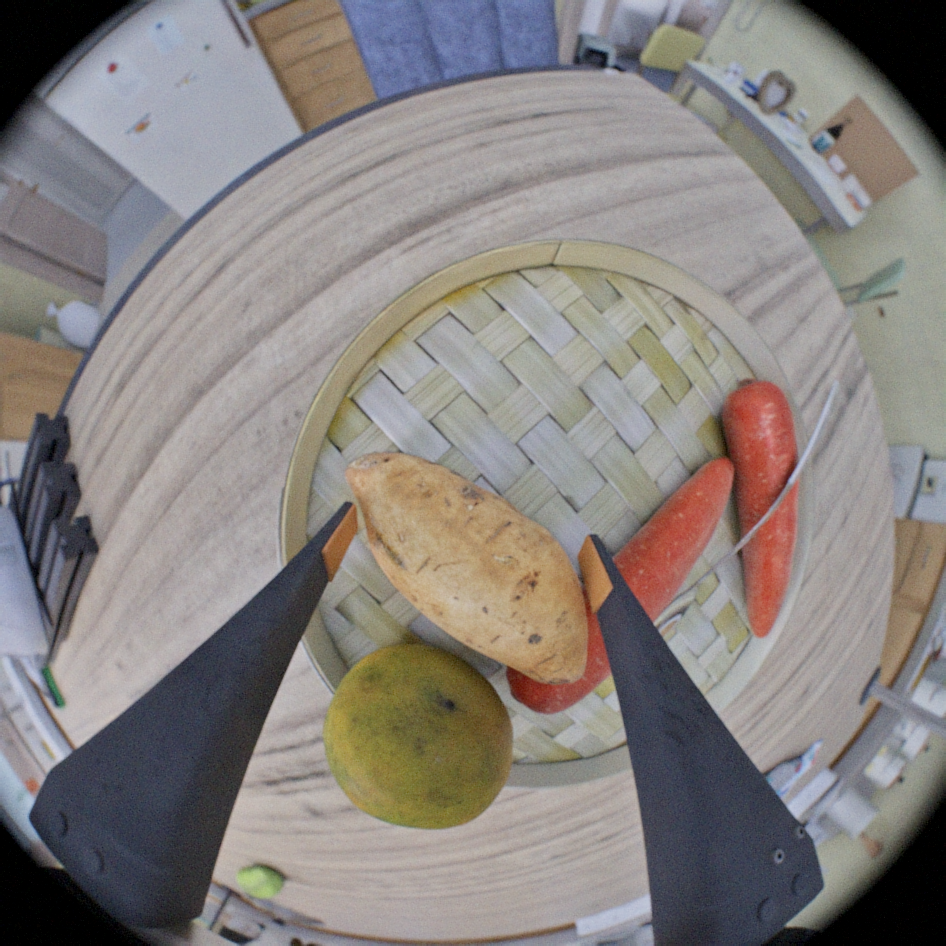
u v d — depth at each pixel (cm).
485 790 6.4
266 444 13.9
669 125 12.7
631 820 14.8
